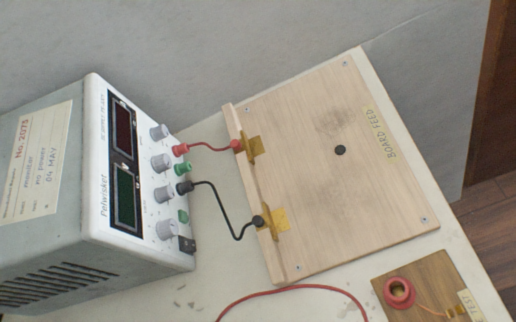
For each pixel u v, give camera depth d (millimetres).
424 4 447
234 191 458
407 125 665
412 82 566
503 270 983
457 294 332
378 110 423
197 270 436
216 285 422
